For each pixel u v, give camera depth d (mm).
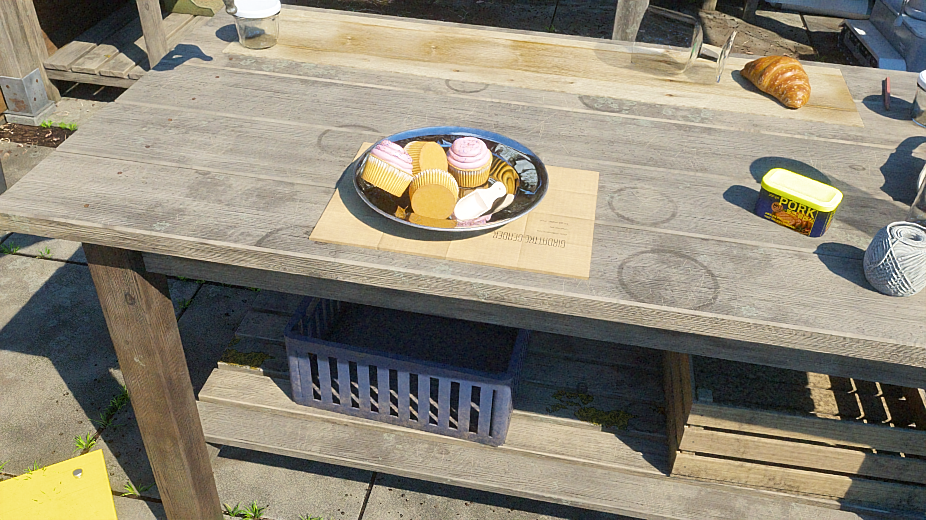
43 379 1831
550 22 3637
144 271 1113
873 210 1081
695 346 1019
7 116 2727
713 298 923
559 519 1593
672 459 1375
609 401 1521
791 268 973
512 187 1065
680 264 971
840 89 1368
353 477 1652
